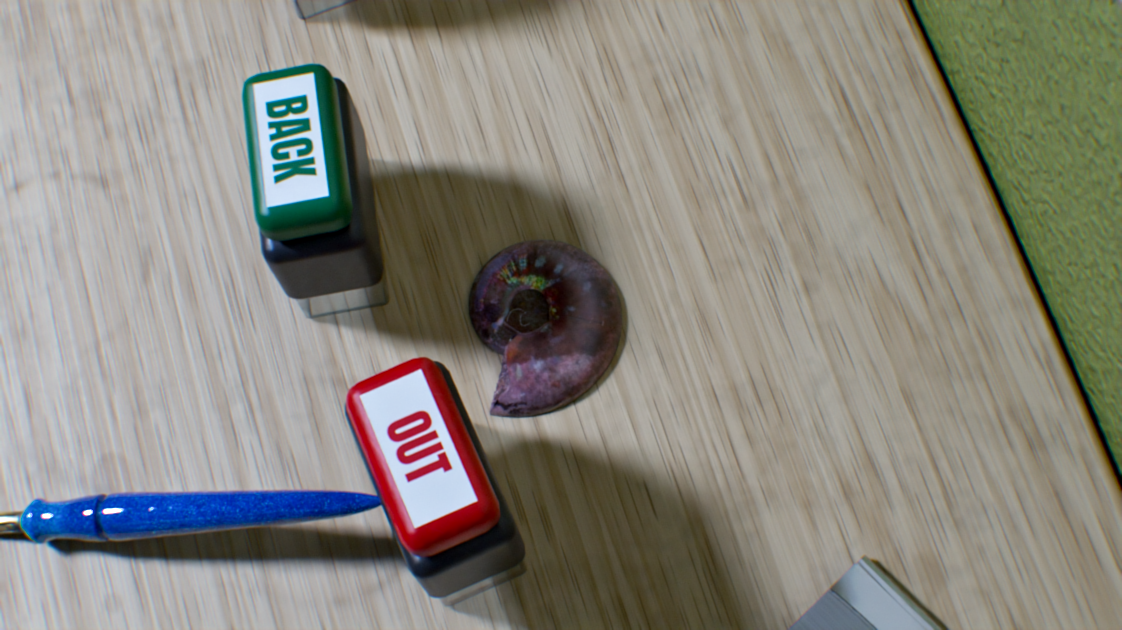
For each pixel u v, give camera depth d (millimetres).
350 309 551
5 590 527
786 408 531
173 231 564
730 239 551
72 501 519
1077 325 519
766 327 540
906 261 544
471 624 514
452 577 475
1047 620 503
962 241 545
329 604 519
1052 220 512
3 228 569
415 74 578
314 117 491
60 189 572
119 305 557
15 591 526
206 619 520
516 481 528
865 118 562
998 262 542
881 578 506
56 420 545
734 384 534
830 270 545
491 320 542
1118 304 479
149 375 548
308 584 522
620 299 546
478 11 585
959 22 539
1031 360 531
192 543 528
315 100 493
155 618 521
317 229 488
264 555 525
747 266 547
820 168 557
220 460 537
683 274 548
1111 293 481
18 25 596
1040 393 527
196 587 523
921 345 535
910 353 534
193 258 561
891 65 568
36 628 522
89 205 570
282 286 518
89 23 594
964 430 525
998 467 520
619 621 512
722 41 575
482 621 514
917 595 508
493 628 514
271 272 557
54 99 584
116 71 586
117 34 591
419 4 587
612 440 531
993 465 520
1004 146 535
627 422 532
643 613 512
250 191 567
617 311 541
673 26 578
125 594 524
